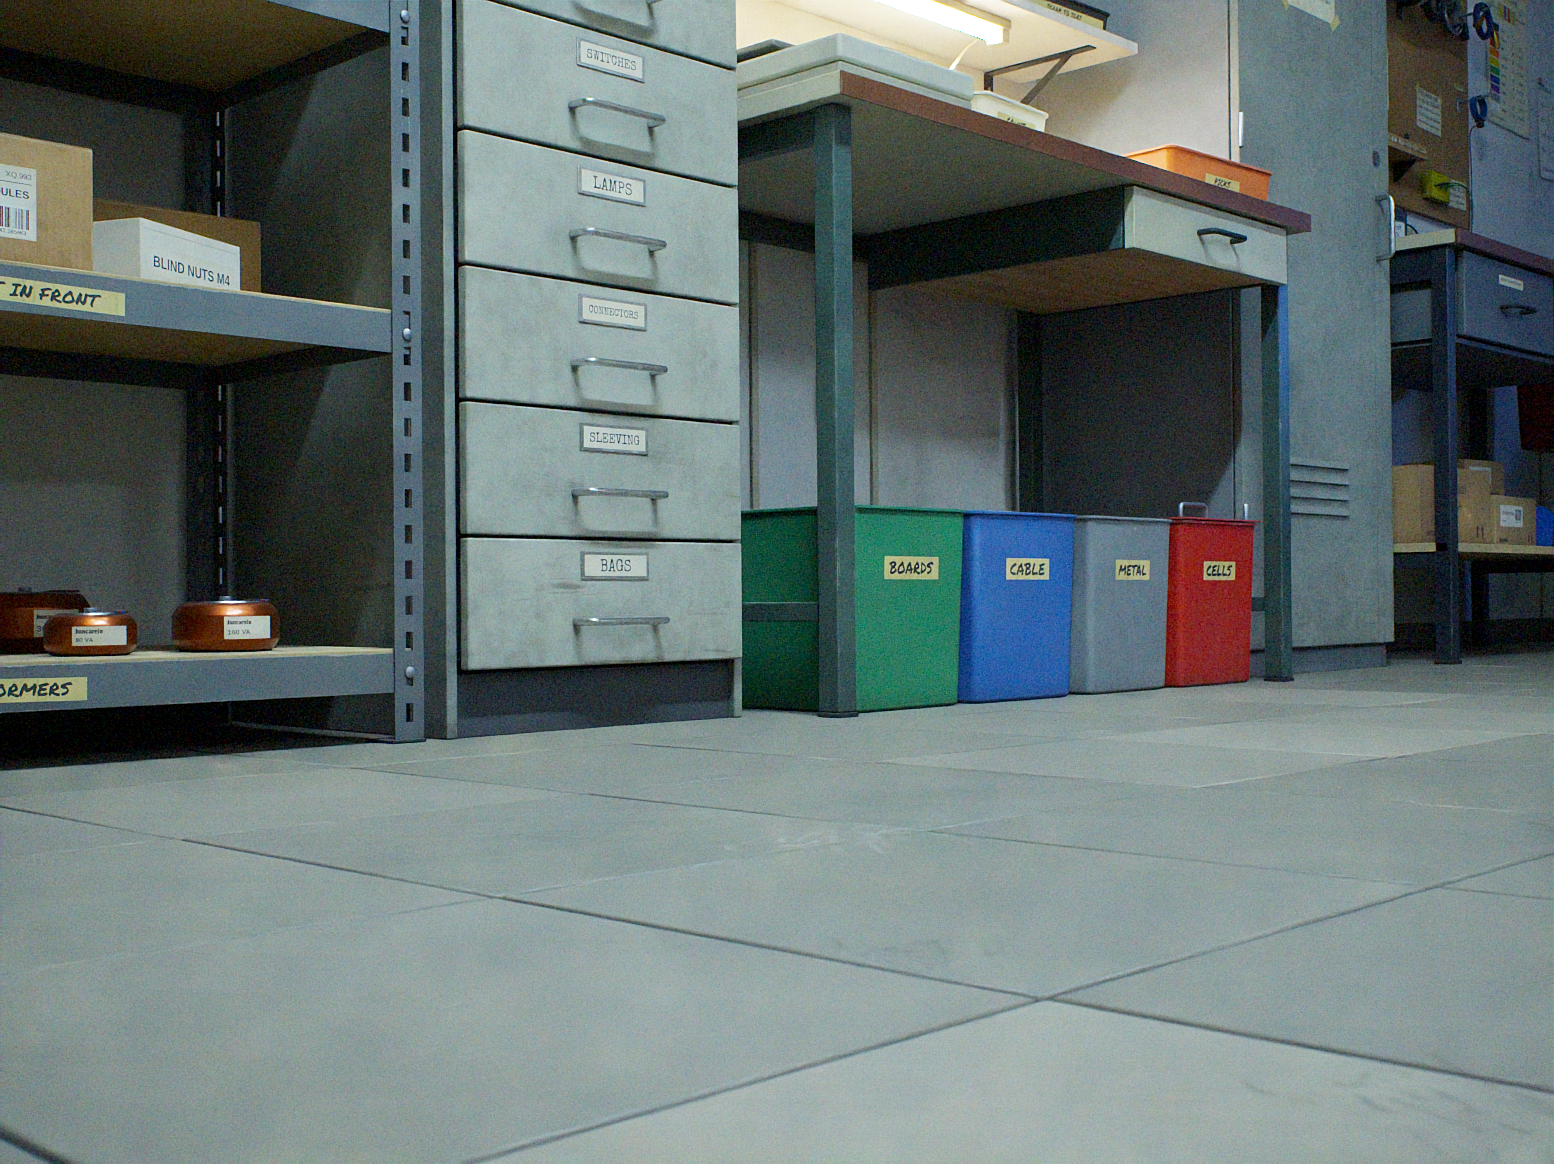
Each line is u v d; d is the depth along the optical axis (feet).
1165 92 10.744
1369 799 4.237
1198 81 10.586
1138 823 3.827
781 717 7.336
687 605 7.065
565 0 6.658
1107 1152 1.573
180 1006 2.174
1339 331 11.272
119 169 7.069
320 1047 1.970
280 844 3.619
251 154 7.256
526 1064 1.891
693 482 7.097
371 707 6.640
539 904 2.892
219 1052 1.951
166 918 2.783
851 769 5.105
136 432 7.105
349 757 5.630
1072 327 11.214
